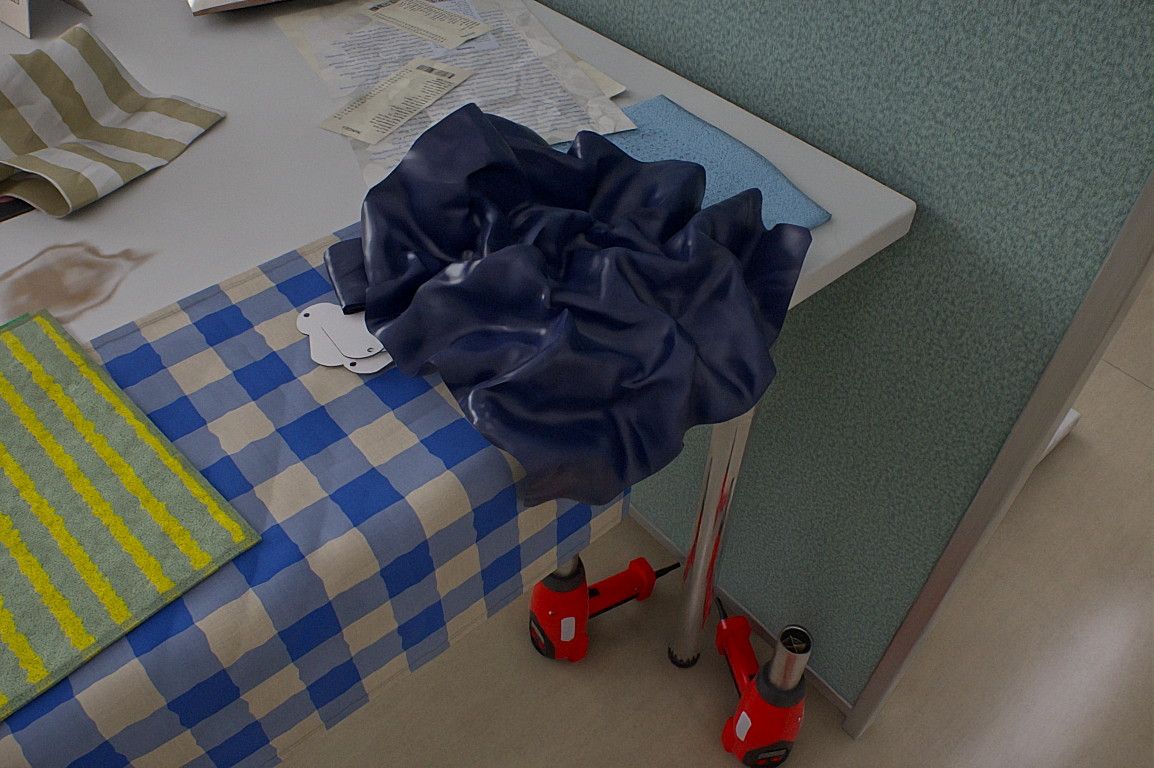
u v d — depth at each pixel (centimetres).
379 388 49.0
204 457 45.3
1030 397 64.1
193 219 59.8
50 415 46.6
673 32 75.4
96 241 58.0
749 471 97.6
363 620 44.0
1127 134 50.6
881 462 80.4
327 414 47.6
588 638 114.9
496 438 42.8
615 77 74.9
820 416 84.1
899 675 94.6
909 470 78.0
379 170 64.1
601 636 115.2
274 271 55.9
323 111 70.2
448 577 47.1
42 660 36.8
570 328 44.9
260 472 44.8
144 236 58.4
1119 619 117.6
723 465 82.7
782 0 65.2
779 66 68.4
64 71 63.6
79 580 39.6
